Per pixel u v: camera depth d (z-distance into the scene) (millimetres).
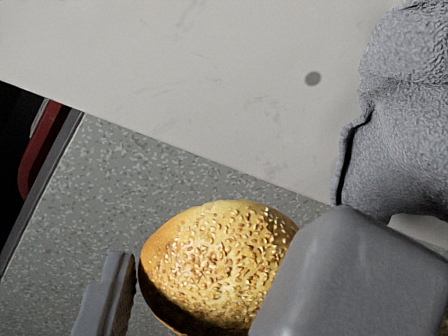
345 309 84
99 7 319
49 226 517
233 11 336
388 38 305
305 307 83
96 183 497
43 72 337
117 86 352
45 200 498
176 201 526
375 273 86
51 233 523
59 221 516
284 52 359
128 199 515
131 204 519
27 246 528
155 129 377
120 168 492
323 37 357
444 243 506
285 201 550
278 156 409
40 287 564
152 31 334
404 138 341
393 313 85
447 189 345
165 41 340
